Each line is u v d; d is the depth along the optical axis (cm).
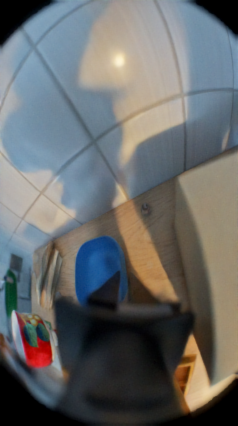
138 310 5.5
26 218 21.3
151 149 16.2
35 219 22.4
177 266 14.0
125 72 8.0
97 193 21.0
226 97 8.0
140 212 20.9
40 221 23.5
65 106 9.2
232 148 15.3
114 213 23.6
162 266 15.1
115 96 9.9
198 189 6.7
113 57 6.5
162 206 19.2
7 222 20.1
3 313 36.1
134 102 10.7
